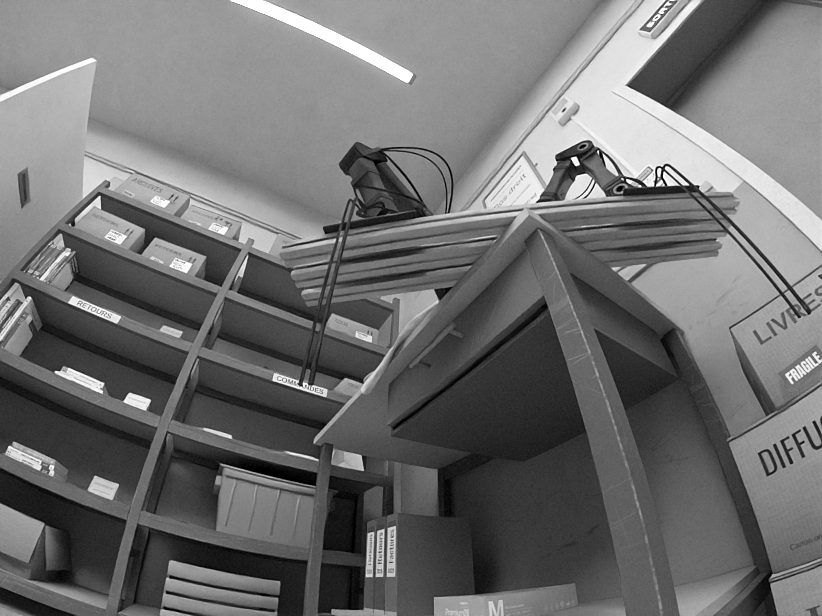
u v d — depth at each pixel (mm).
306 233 2759
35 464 779
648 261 700
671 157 1041
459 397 745
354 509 1668
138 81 1963
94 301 1476
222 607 857
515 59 2097
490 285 699
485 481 1343
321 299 452
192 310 1697
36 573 582
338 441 1308
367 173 860
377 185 847
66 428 1091
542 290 540
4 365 881
